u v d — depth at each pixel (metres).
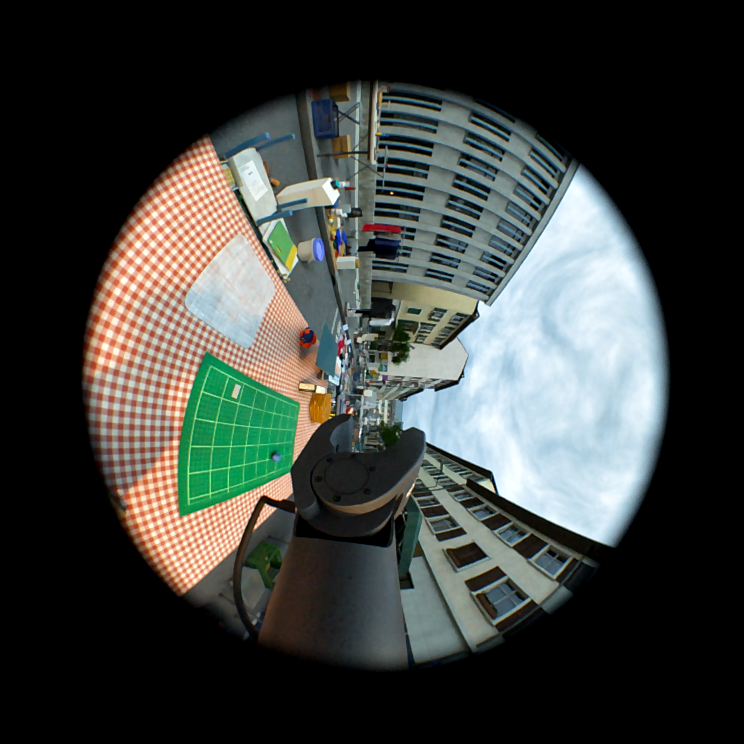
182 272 0.072
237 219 0.117
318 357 0.450
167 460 0.063
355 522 0.053
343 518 0.054
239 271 0.183
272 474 0.334
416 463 0.085
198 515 0.075
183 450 0.095
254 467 0.264
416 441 0.114
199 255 0.087
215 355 0.175
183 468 0.085
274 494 0.323
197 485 0.100
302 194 0.615
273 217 0.543
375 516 0.057
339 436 0.130
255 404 0.297
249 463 0.249
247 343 0.259
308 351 0.628
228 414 0.207
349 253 2.969
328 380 0.729
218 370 0.183
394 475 0.074
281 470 0.387
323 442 0.099
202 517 0.081
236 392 0.169
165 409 0.077
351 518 0.055
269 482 0.314
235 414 0.227
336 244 2.094
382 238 2.931
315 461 0.079
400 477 0.073
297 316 0.484
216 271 0.131
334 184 0.654
